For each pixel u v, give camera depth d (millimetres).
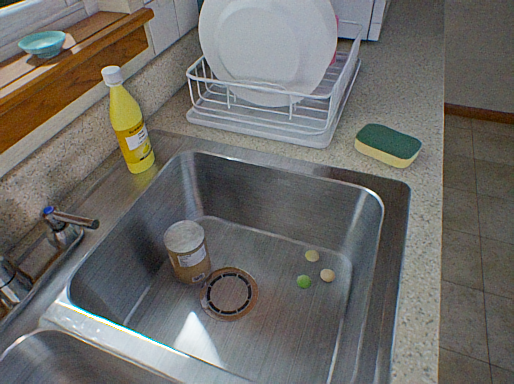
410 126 733
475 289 1451
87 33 624
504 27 1940
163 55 798
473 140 2150
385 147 636
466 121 2294
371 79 881
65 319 459
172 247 631
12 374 447
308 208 690
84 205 606
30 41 566
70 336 453
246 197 737
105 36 614
